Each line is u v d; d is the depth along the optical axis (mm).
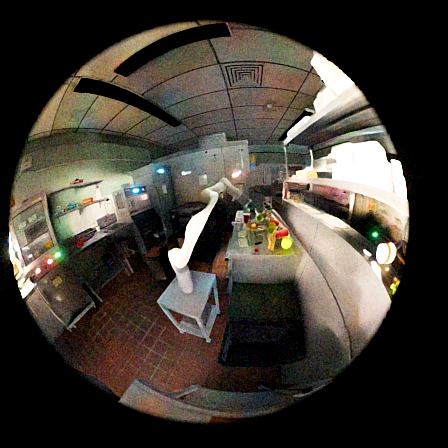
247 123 2276
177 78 726
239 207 2821
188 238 608
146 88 755
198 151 2577
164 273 1603
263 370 374
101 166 1574
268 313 527
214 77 780
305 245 622
